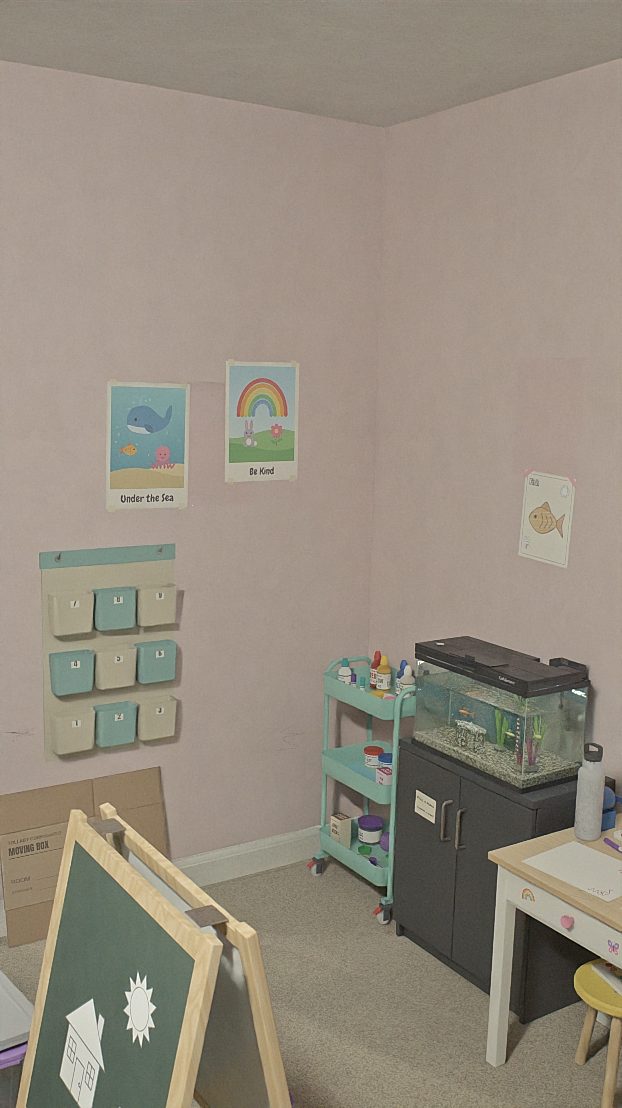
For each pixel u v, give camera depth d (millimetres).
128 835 1746
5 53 3089
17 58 3138
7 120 3192
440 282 3721
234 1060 1636
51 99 3254
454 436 3713
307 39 2918
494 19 2712
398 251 3906
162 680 3669
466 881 3263
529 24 2741
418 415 3871
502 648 3365
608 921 2503
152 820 3751
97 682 3562
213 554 3790
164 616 3637
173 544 3690
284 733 4065
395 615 4063
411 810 3475
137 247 3475
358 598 4164
